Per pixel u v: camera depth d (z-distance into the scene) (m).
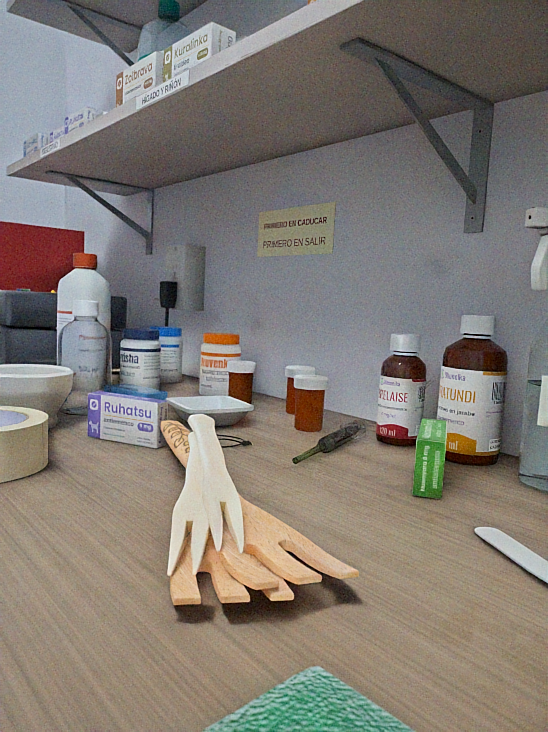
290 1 0.845
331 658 0.235
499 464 0.556
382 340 0.731
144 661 0.227
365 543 0.352
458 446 0.542
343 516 0.396
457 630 0.261
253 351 0.940
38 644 0.234
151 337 0.865
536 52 0.482
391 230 0.715
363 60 0.506
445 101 0.605
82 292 0.812
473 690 0.220
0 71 1.441
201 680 0.217
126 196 1.282
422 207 0.679
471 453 0.538
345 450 0.579
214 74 0.565
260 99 0.628
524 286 0.586
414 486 0.445
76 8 1.053
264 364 0.919
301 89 0.593
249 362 0.784
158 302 1.183
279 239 0.878
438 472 0.439
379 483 0.475
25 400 0.571
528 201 0.580
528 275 0.583
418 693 0.217
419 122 0.546
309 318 0.835
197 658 0.231
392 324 0.718
